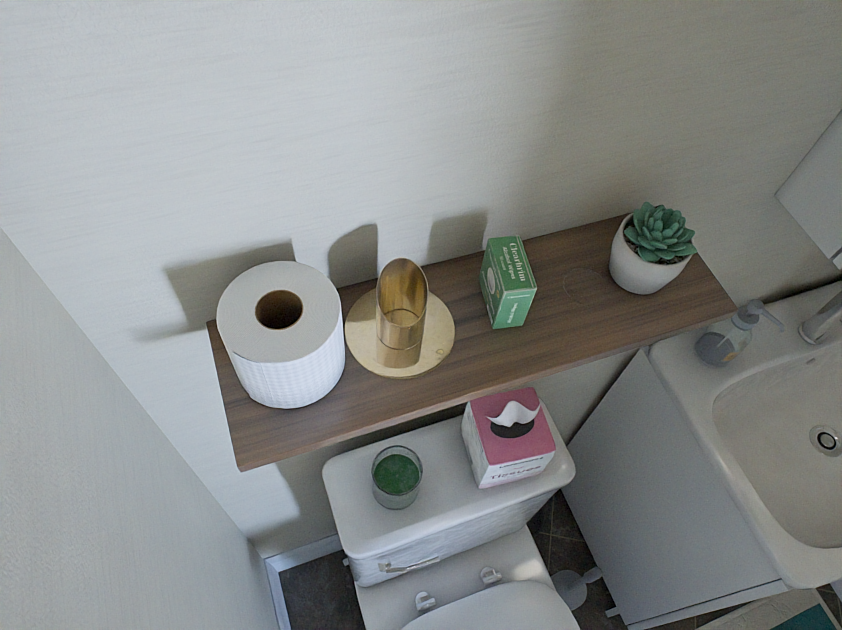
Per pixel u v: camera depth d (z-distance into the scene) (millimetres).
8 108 409
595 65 562
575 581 1549
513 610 1285
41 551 402
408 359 664
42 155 445
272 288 584
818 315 1163
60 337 549
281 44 438
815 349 1197
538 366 672
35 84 402
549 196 707
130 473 646
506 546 1399
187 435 884
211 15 405
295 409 628
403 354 666
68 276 551
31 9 365
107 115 437
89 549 482
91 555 483
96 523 512
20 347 458
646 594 1454
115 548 540
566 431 1611
